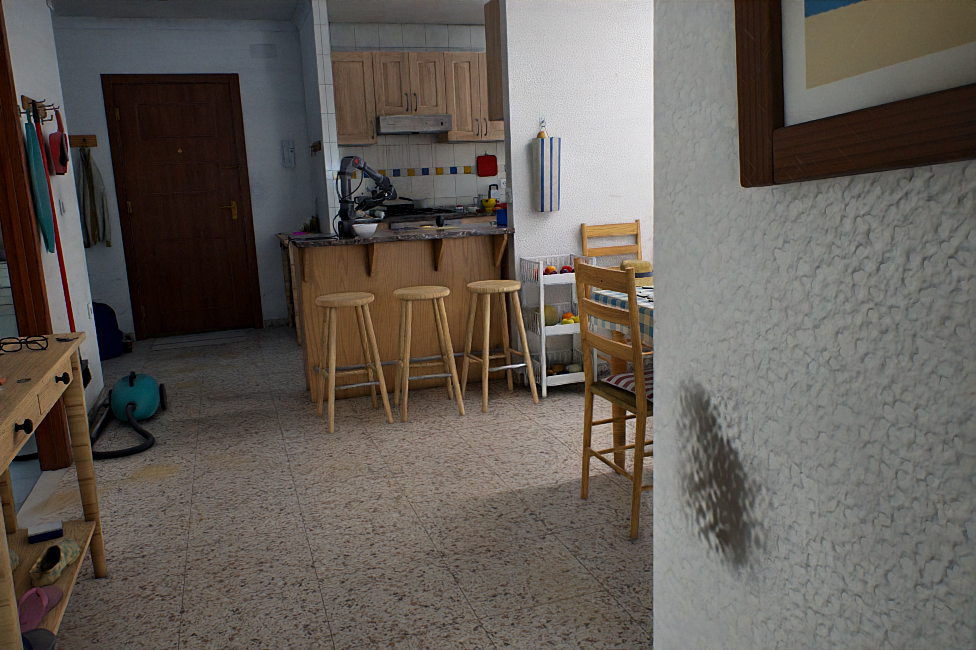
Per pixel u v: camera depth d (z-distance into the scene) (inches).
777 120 17.00
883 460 15.97
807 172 16.01
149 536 110.38
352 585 94.75
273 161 254.86
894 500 15.80
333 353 150.72
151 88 239.82
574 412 157.91
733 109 19.40
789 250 17.99
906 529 15.58
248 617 88.77
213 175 249.75
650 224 183.22
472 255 178.47
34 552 89.72
